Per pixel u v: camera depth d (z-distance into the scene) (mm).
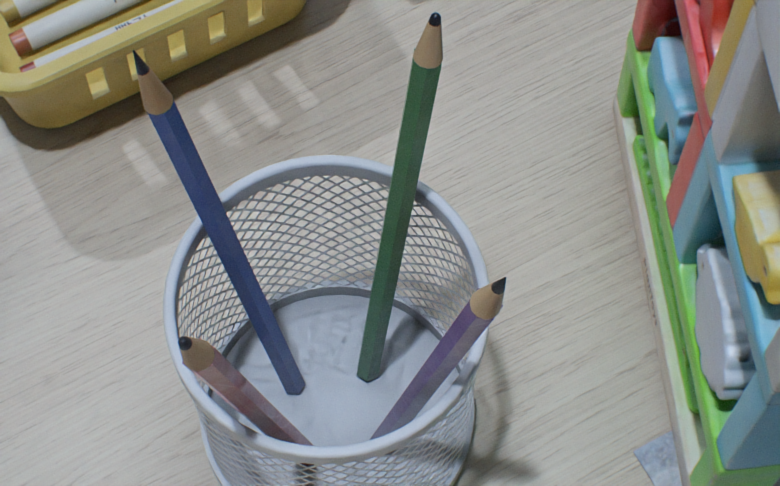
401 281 494
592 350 512
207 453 489
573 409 504
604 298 519
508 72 551
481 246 526
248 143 541
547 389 507
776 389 380
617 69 551
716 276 436
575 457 498
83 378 509
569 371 509
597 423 502
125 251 526
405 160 403
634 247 525
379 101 547
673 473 495
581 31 557
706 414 451
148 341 514
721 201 406
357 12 561
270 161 538
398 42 556
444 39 556
